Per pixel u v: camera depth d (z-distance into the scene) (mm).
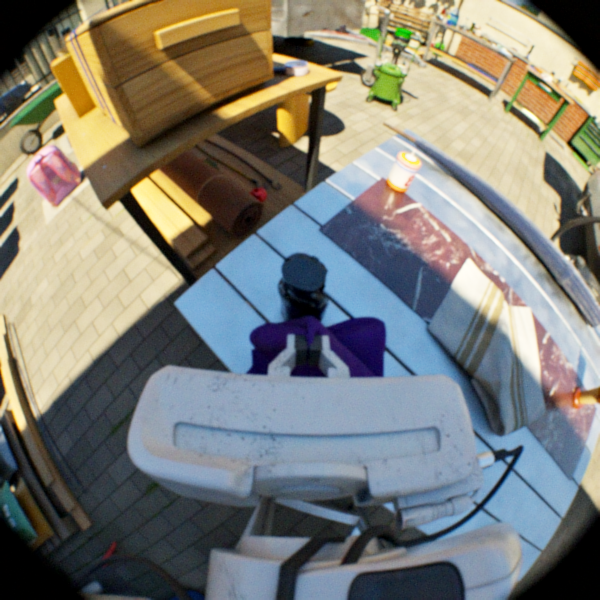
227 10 212
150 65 219
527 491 210
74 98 365
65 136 1664
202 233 763
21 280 1042
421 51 2458
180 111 322
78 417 811
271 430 116
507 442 245
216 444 109
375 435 117
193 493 95
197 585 560
